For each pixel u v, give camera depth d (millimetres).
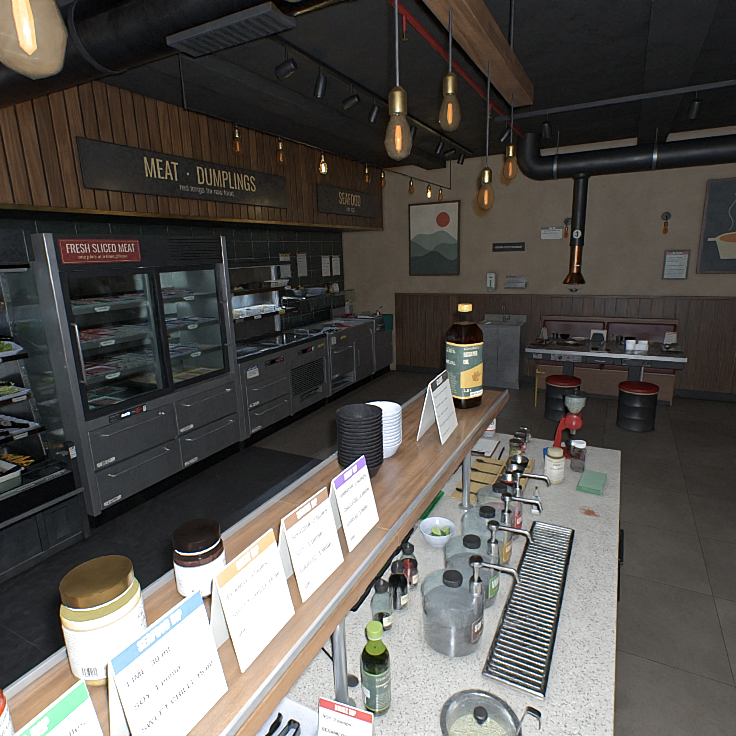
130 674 448
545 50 2931
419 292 7056
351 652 1135
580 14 2489
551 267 6139
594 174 4904
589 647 1127
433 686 1039
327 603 666
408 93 3648
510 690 1024
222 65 2891
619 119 4610
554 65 3179
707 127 5050
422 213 6743
